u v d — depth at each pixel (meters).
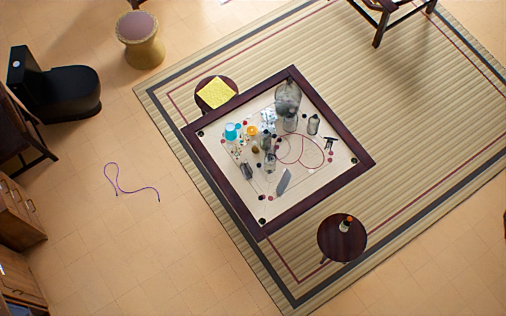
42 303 3.159
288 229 3.523
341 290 3.346
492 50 4.116
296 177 2.973
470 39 4.155
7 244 3.210
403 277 3.376
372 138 3.793
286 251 3.461
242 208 2.882
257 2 4.341
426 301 3.307
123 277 3.410
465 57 4.081
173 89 3.993
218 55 4.115
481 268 3.385
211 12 4.305
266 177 2.976
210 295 3.355
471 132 3.801
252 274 3.407
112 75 4.066
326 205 3.588
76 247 3.498
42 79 3.629
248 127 3.075
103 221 3.572
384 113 3.877
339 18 4.252
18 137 3.345
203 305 3.328
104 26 4.272
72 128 3.878
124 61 4.118
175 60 4.111
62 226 3.561
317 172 2.984
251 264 3.429
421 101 3.915
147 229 3.545
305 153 3.034
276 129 3.101
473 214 3.543
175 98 3.959
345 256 3.000
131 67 4.093
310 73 4.031
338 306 3.310
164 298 3.350
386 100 3.923
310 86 3.197
